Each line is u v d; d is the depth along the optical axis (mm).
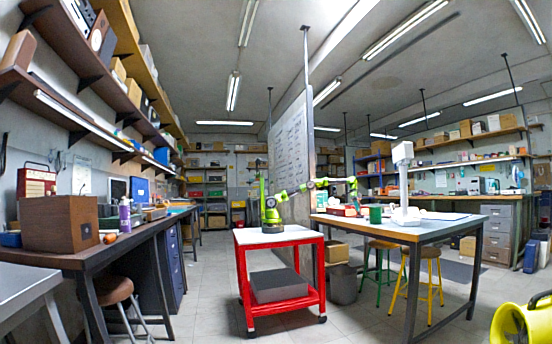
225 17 1800
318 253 1466
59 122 700
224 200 6158
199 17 1709
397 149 1210
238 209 6317
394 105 4534
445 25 1849
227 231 5697
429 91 3688
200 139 5892
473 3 1385
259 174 1797
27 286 169
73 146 924
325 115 5238
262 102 4252
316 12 1871
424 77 3176
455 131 2856
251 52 2528
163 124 3171
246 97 3939
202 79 3032
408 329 908
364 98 4213
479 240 1194
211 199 6006
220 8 1652
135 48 1259
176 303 1452
